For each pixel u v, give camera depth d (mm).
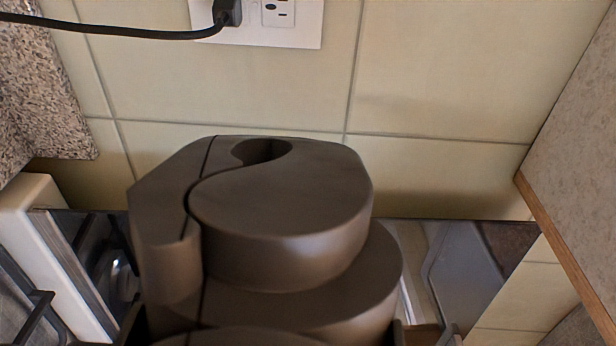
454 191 444
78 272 443
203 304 71
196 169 104
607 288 284
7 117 379
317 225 77
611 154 288
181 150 120
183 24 328
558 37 319
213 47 340
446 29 319
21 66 345
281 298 74
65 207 442
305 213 82
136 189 89
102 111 393
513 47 327
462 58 335
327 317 70
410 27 320
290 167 110
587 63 319
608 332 280
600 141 300
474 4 305
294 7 306
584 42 321
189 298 73
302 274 76
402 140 398
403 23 318
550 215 355
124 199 482
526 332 660
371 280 82
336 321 69
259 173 104
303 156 121
